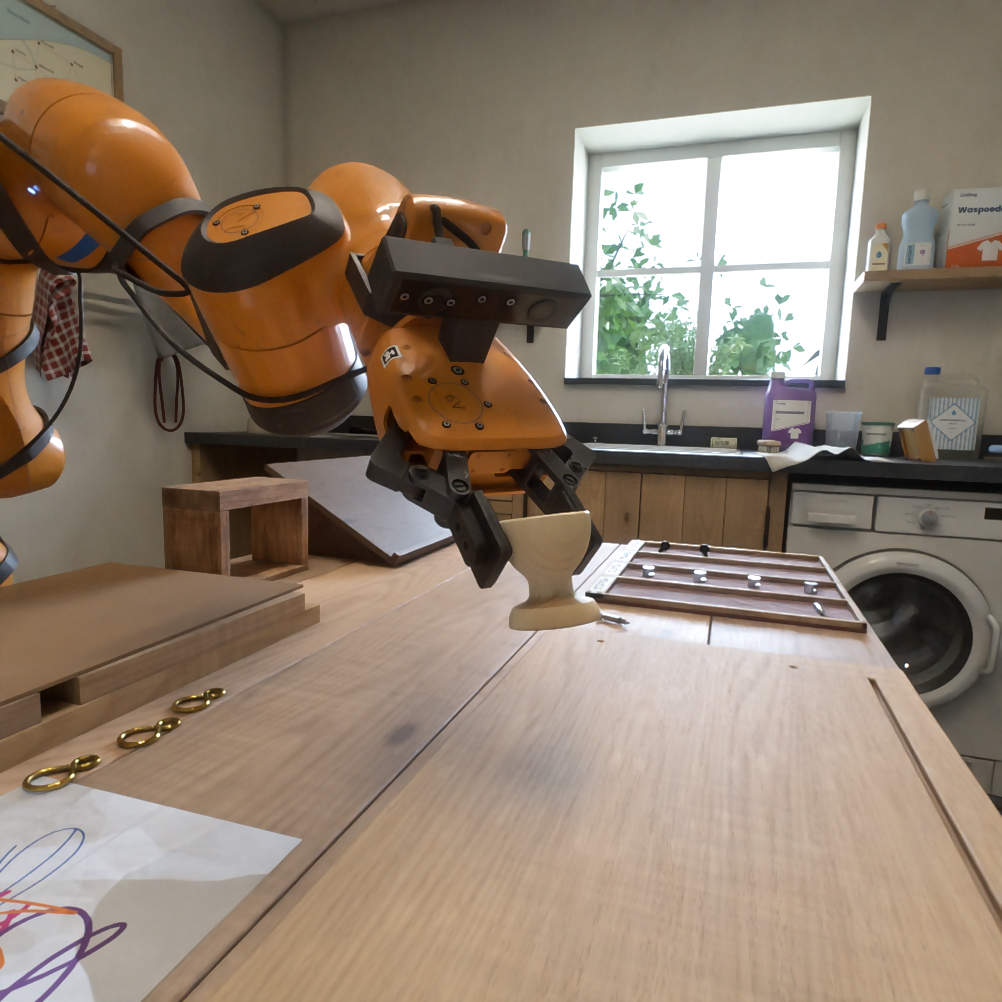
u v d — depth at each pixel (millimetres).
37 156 548
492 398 386
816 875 278
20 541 1971
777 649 626
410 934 240
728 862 284
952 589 1776
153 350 2370
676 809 322
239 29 2651
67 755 398
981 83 2137
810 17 2266
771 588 845
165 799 356
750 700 453
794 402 2246
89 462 2165
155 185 555
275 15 2827
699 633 667
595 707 435
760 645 636
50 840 320
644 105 2465
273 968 223
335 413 534
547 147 2595
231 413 2759
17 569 1969
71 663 438
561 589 331
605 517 2078
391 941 236
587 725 409
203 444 2567
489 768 355
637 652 541
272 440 2405
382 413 386
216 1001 210
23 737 388
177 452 2505
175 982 243
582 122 2542
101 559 2232
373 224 455
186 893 287
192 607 569
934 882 276
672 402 2552
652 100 2455
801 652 620
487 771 352
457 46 2663
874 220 2273
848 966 231
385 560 911
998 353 2203
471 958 230
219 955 256
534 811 317
